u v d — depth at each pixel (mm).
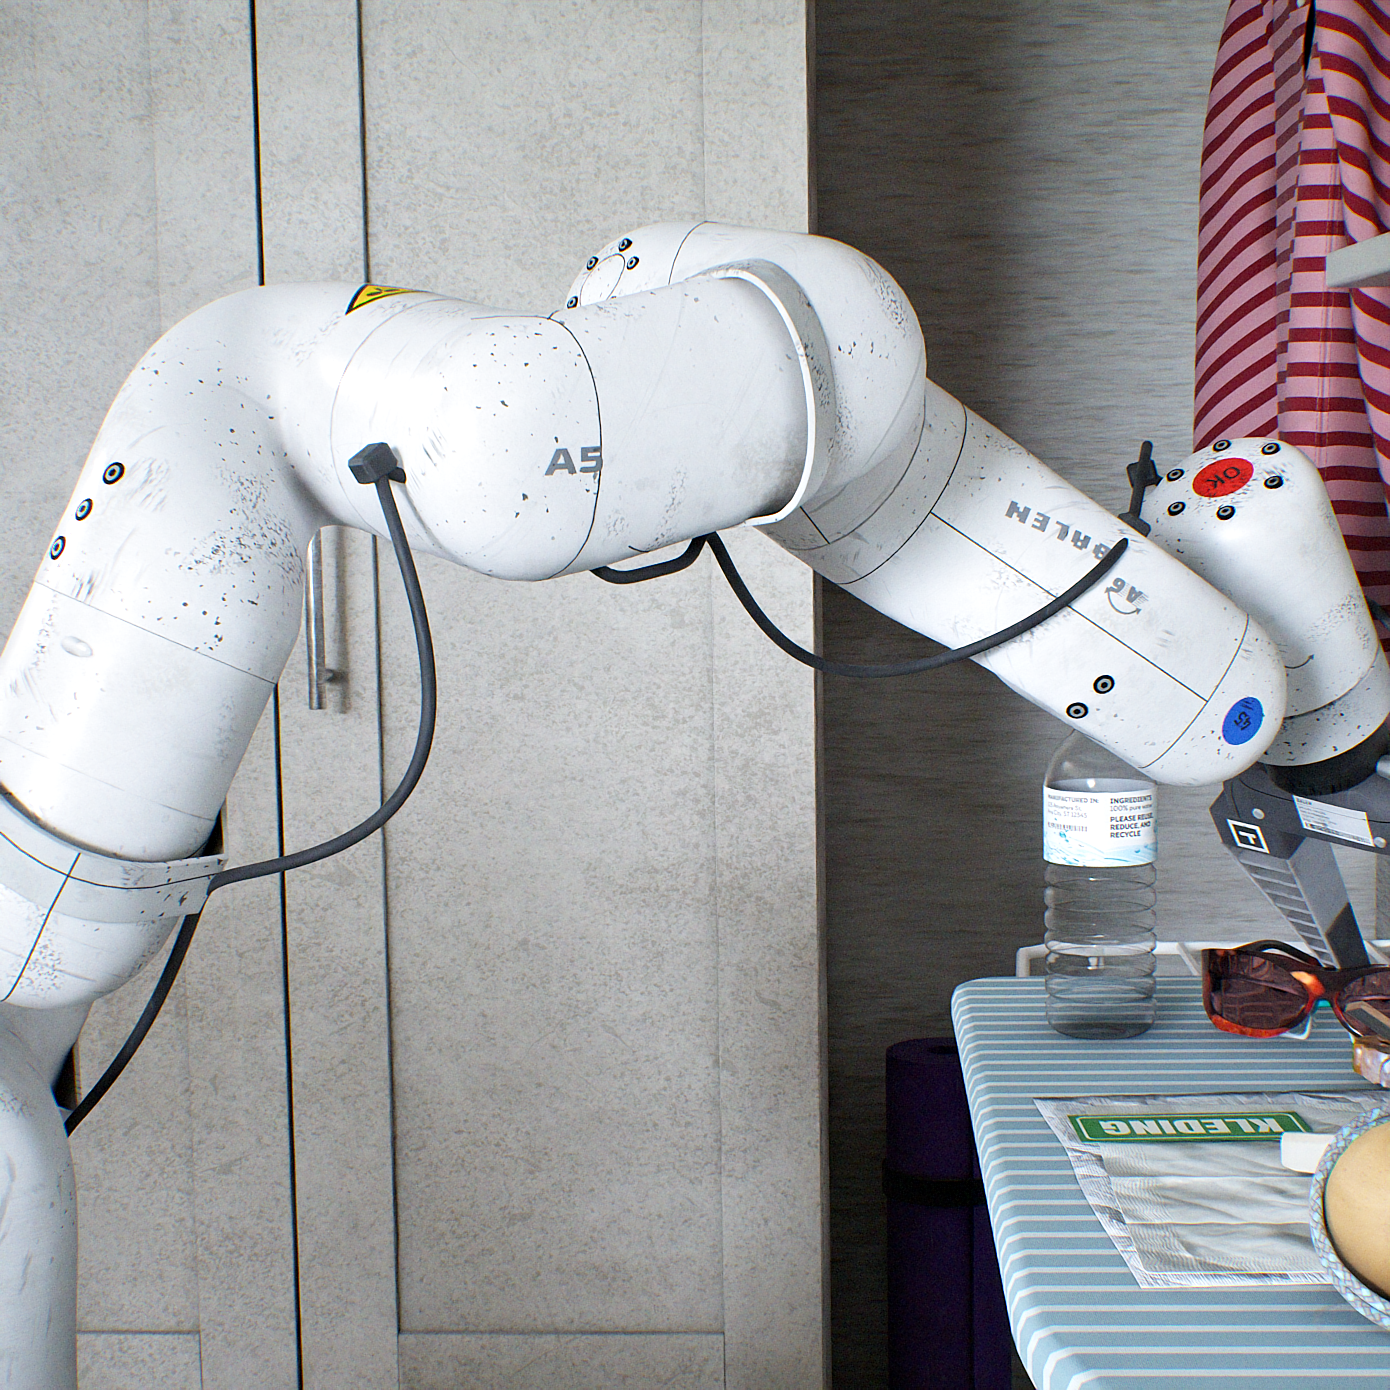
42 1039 984
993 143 2462
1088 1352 915
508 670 1926
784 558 1900
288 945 1948
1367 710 1187
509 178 1888
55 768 860
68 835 861
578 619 1920
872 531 1023
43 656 868
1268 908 2527
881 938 2548
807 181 1871
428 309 895
